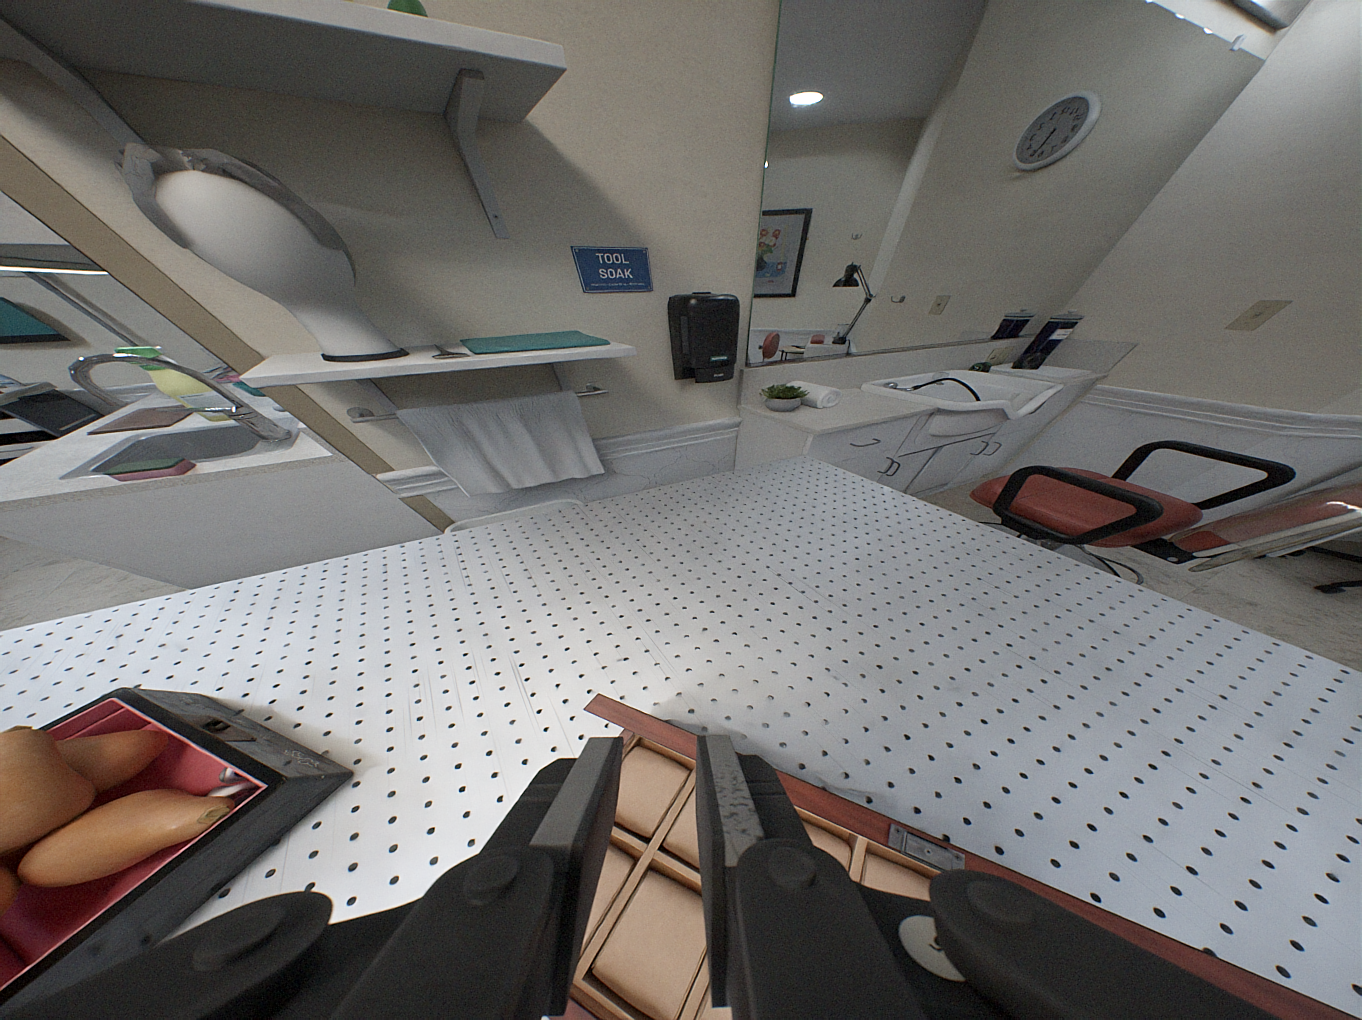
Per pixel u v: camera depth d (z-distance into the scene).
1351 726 0.350
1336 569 1.454
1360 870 0.266
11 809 0.238
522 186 0.594
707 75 0.577
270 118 0.457
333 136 0.486
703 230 0.750
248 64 0.387
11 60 0.374
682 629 0.458
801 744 0.343
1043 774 0.320
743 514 0.683
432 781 0.321
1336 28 0.871
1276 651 0.421
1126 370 1.458
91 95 0.389
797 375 1.176
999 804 0.302
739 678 0.401
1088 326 1.469
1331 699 0.373
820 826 0.288
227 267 0.433
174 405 1.148
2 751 0.262
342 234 0.559
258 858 0.279
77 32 0.335
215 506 0.805
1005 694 0.382
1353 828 0.286
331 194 0.524
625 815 0.282
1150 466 1.562
